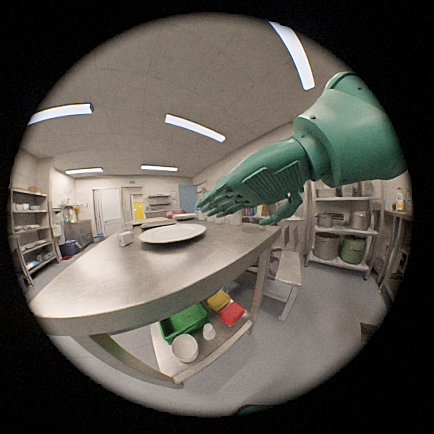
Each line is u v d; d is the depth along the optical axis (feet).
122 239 0.777
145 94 2.083
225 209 0.543
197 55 1.012
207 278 0.428
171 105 2.990
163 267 0.500
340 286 1.495
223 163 9.136
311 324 1.030
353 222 1.814
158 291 0.317
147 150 6.253
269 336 1.193
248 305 2.246
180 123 4.023
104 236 8.087
